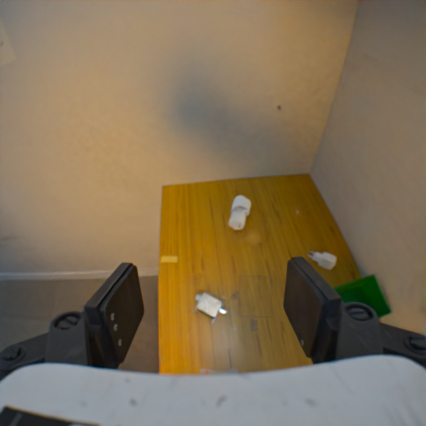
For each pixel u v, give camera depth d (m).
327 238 0.614
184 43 0.430
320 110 0.596
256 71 0.498
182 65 0.471
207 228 0.653
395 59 0.316
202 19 0.391
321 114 0.607
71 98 0.485
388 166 0.409
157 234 1.013
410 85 0.302
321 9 0.372
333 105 0.575
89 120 0.545
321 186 0.725
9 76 0.392
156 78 0.488
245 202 0.643
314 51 0.456
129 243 1.050
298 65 0.487
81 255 1.101
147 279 1.327
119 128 0.582
